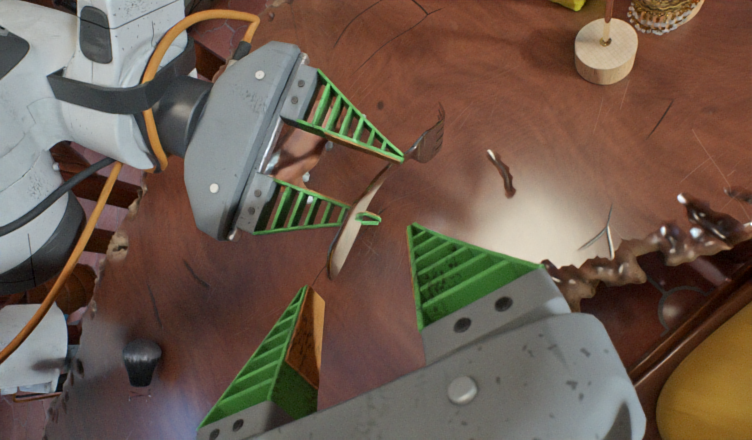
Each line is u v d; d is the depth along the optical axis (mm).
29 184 221
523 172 331
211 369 462
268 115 239
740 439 390
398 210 381
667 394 447
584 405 59
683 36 283
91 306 635
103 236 976
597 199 297
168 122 228
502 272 106
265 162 248
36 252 244
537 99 335
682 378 438
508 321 87
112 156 242
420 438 68
